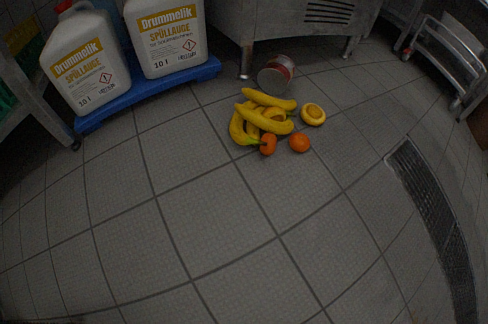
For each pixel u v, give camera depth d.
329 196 0.401
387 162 0.456
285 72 0.478
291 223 0.371
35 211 0.322
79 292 0.252
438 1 0.495
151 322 0.254
